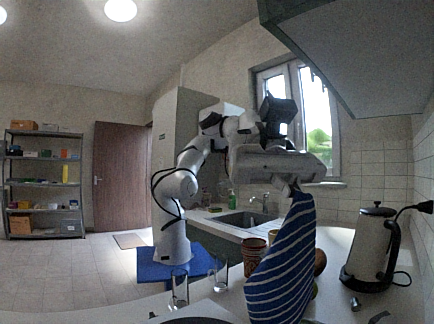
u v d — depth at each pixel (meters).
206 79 2.203
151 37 1.917
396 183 0.778
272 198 1.464
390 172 0.811
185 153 0.830
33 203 2.372
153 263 0.715
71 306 1.052
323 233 0.867
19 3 0.681
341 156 1.161
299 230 0.286
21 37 1.162
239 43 1.783
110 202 3.220
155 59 2.434
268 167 0.328
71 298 1.157
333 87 0.431
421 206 0.273
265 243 0.526
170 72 2.865
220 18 1.647
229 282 0.493
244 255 0.505
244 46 1.728
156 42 2.030
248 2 1.390
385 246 0.338
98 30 1.599
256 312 0.271
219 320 0.244
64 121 2.799
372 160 0.902
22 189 2.238
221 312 0.276
